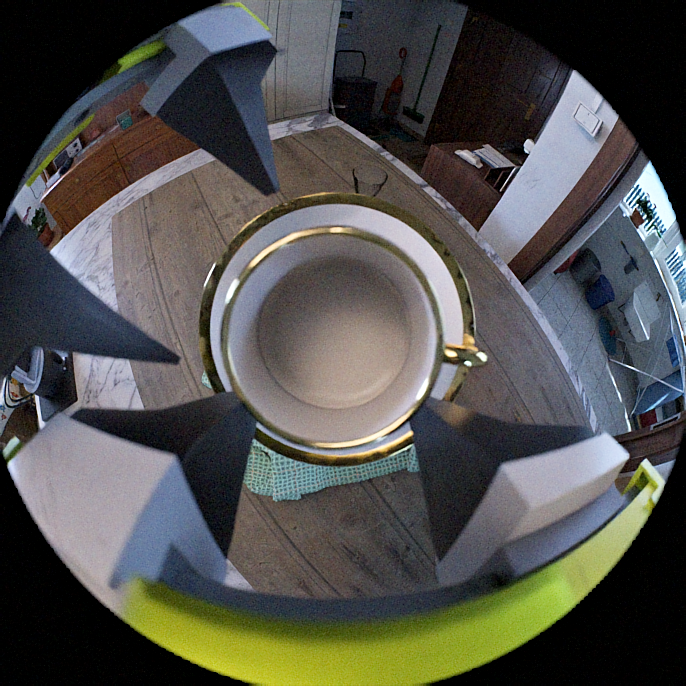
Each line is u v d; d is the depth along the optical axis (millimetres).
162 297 384
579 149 304
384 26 1054
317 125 615
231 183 490
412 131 2236
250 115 63
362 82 1436
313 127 608
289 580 258
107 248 410
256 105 63
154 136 959
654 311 1112
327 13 620
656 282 998
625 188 296
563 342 1544
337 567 273
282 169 517
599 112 166
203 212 455
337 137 591
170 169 509
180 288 393
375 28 1070
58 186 651
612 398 1435
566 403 389
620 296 1509
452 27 850
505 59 843
